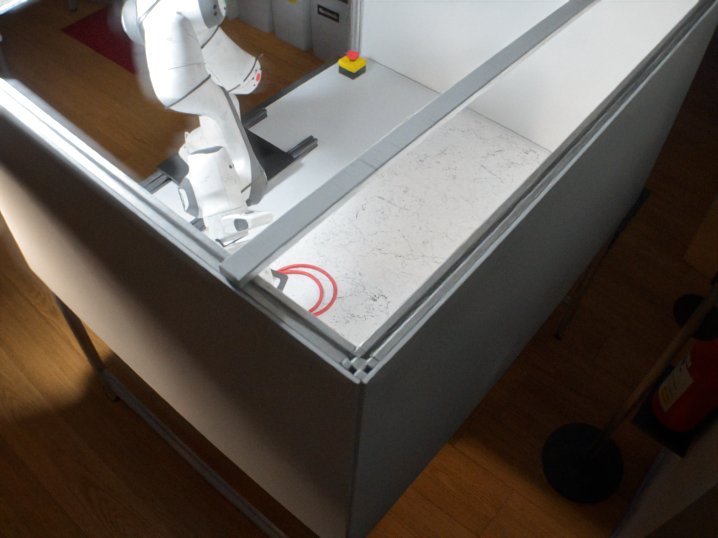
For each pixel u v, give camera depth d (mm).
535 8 1740
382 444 907
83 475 2094
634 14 1553
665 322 2556
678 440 1780
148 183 1843
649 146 1495
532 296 1238
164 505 2048
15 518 1982
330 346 715
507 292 1015
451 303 775
